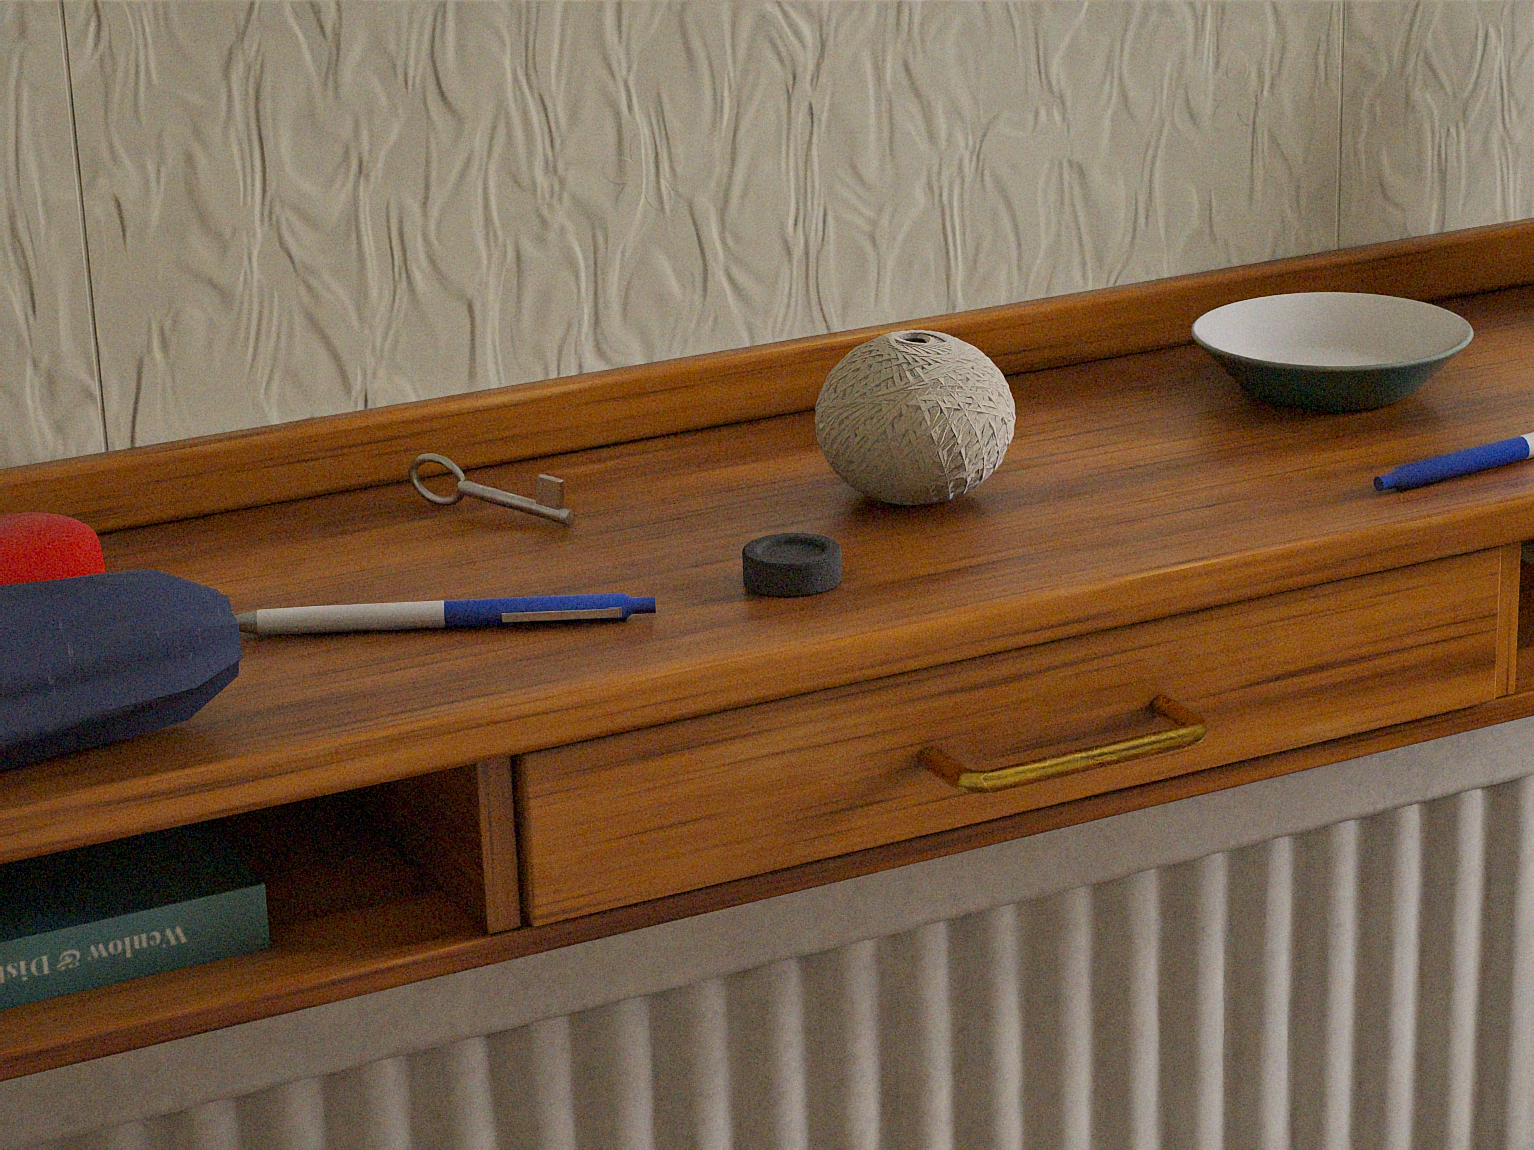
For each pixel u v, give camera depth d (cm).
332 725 103.5
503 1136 131.2
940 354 119.8
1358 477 123.1
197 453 121.9
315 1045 125.5
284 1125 126.1
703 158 129.0
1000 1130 141.4
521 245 126.7
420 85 123.1
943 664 112.4
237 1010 104.8
